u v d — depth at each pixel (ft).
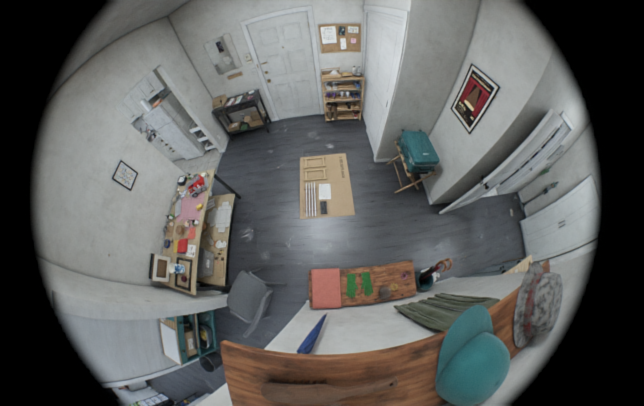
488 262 4.923
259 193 8.122
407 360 0.571
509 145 2.555
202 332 4.763
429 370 0.487
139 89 4.734
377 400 0.446
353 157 8.413
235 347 0.711
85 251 1.265
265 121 9.699
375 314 3.271
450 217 6.337
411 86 4.106
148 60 2.869
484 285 2.527
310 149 8.979
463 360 0.376
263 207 7.749
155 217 4.520
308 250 6.639
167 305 2.570
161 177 4.941
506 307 0.498
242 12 3.874
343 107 9.090
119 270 2.420
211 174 5.803
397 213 6.840
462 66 2.845
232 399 0.475
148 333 2.488
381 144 6.886
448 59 2.845
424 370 0.499
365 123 9.418
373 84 6.285
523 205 5.272
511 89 1.473
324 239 6.767
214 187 8.714
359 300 4.305
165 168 5.156
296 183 8.112
